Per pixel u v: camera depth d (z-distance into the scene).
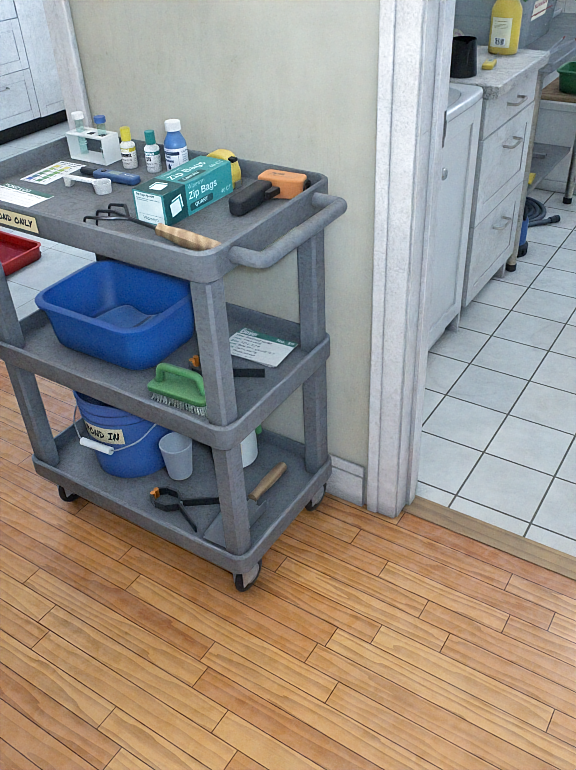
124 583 1.776
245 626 1.662
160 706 1.514
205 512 1.752
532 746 1.415
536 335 2.584
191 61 1.533
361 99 1.369
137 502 1.789
